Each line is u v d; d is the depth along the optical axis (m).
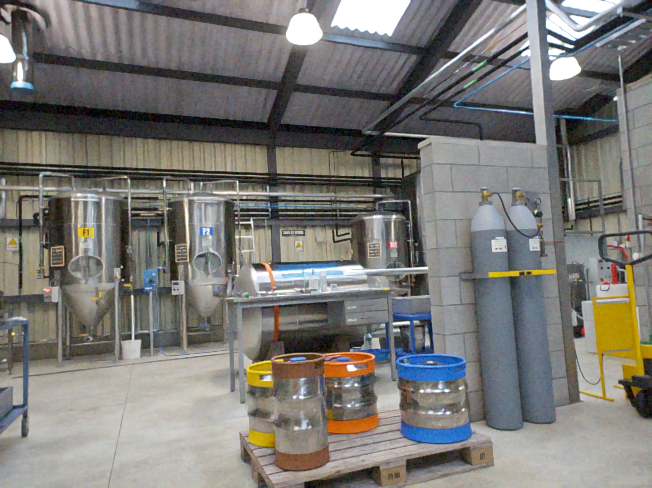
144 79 7.777
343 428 2.622
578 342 6.348
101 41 6.963
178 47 7.273
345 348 5.155
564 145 10.558
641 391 3.140
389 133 8.940
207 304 7.579
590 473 2.325
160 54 7.392
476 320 3.254
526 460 2.505
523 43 8.483
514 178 3.488
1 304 6.478
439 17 7.586
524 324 3.131
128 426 3.518
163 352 7.487
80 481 2.559
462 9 7.326
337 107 9.287
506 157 3.477
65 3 6.332
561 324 3.527
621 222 9.998
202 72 7.851
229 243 7.640
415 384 2.458
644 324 4.721
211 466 2.639
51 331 7.727
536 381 3.087
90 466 2.766
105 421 3.695
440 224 3.216
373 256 8.525
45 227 7.859
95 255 6.786
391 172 10.328
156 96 8.197
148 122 8.445
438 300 3.215
